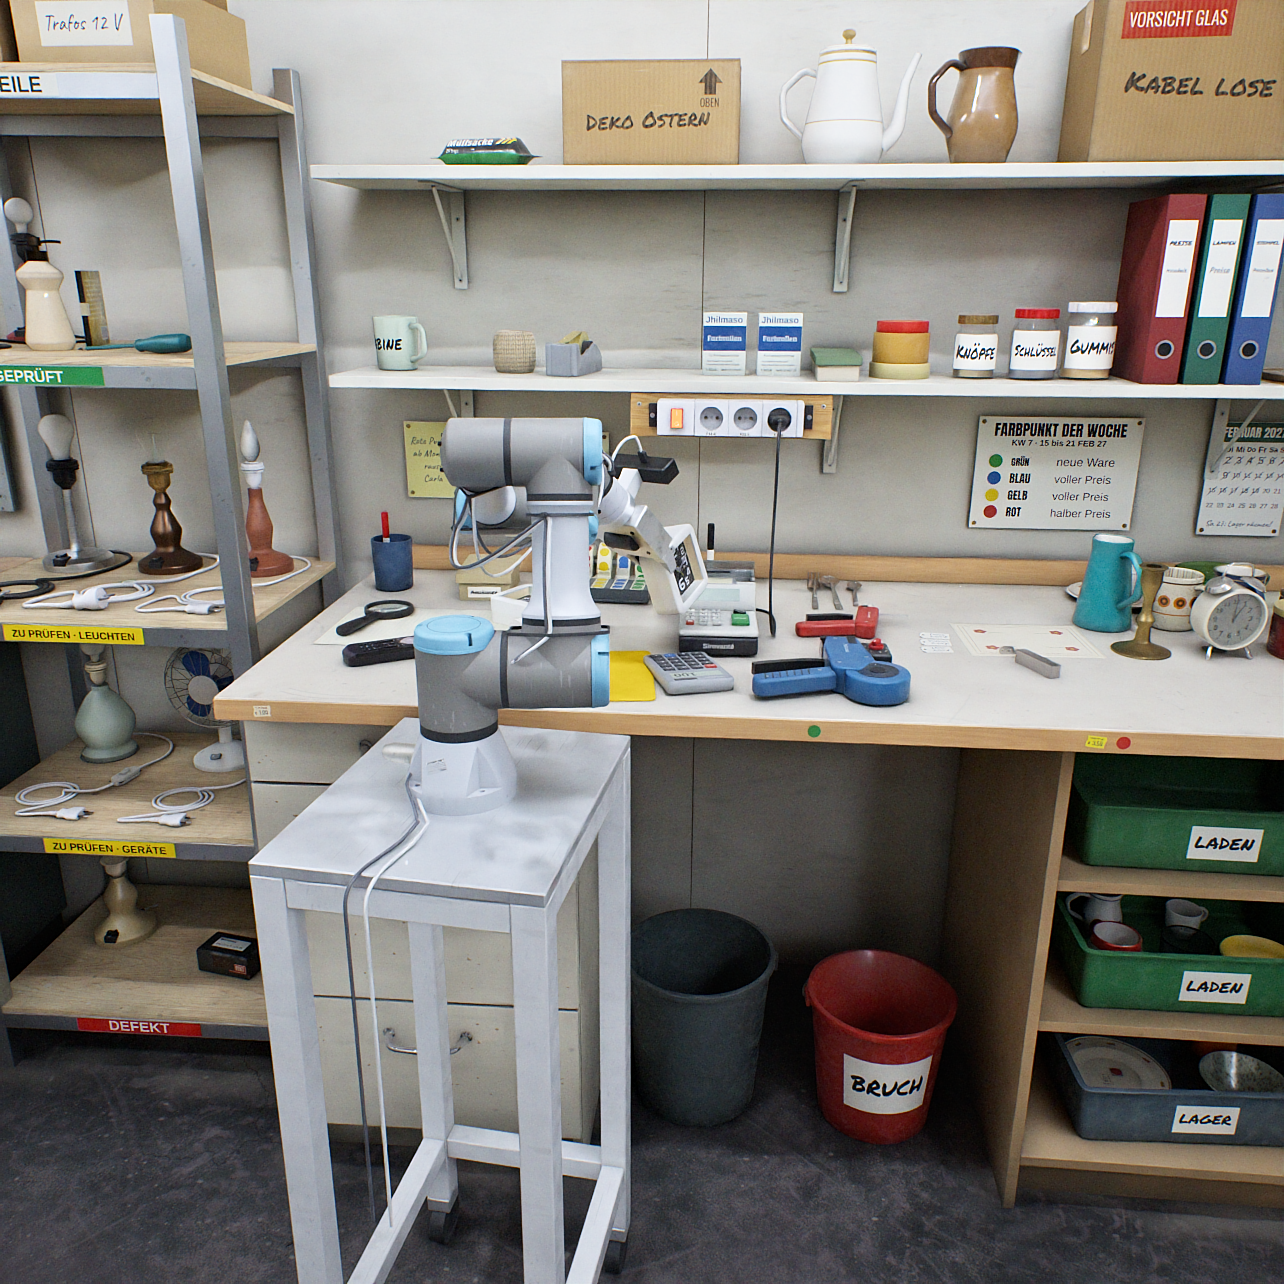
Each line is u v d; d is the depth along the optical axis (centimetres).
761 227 198.5
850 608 197.5
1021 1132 178.0
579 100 173.3
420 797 124.1
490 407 212.8
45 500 220.6
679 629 171.3
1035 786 170.1
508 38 192.3
